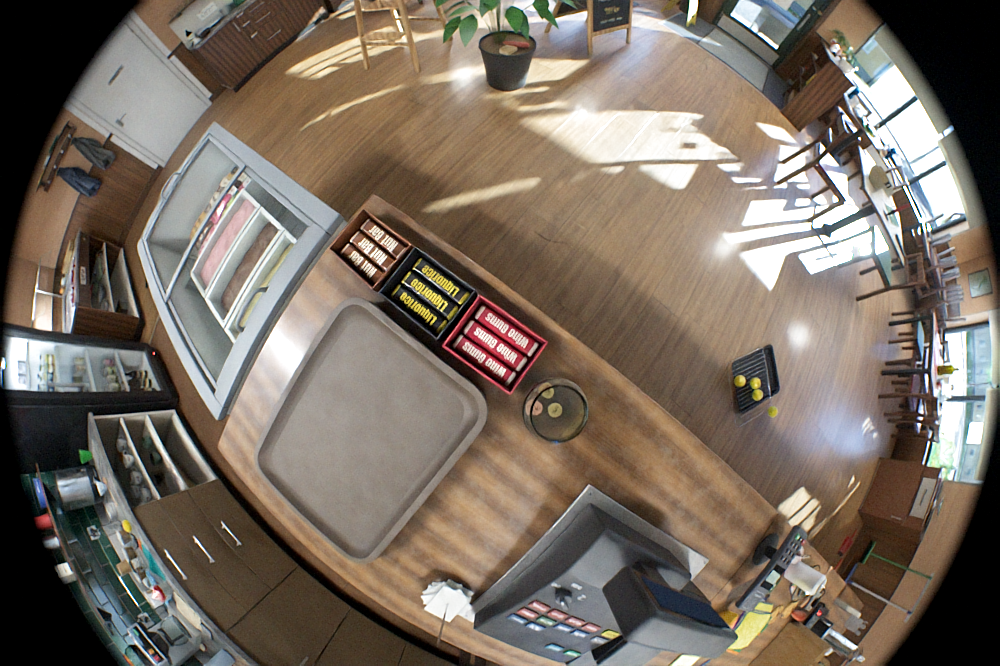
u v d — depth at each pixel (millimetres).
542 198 1505
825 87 918
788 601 465
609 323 1458
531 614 403
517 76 1426
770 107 1621
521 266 1477
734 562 490
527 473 512
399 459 487
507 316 493
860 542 1188
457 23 950
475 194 1506
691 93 1594
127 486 759
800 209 1530
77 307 613
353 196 1509
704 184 1524
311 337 528
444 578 494
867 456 1374
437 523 504
